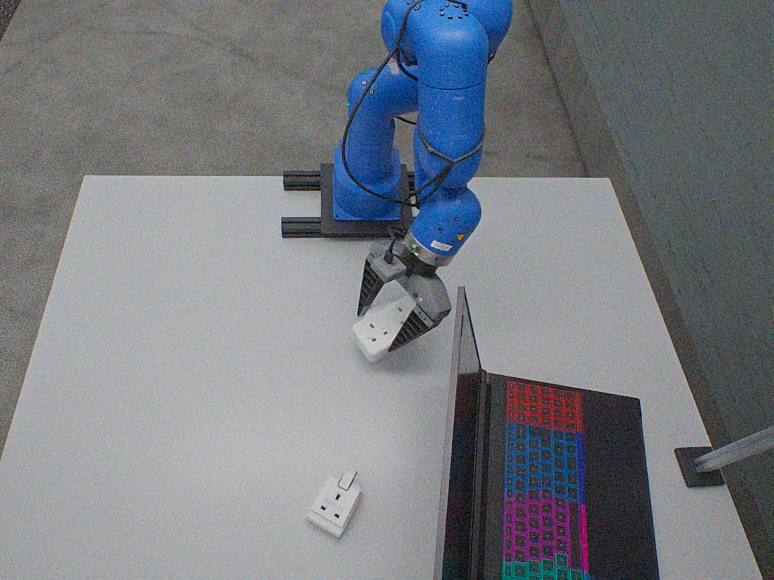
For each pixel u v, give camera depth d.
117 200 1.052
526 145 2.544
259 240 1.029
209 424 0.839
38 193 2.178
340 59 2.772
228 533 0.761
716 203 1.650
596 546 0.772
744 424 1.544
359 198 0.974
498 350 0.945
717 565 0.789
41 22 2.742
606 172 2.302
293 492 0.796
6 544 0.733
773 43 1.436
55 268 2.003
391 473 0.822
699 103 1.723
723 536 0.811
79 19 2.778
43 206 2.146
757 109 1.491
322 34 2.870
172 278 0.970
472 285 1.012
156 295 0.950
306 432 0.844
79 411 0.834
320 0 3.032
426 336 0.949
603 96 2.324
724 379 1.621
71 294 0.938
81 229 1.011
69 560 0.729
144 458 0.805
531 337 0.964
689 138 1.772
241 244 1.021
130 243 1.003
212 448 0.821
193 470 0.802
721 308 1.632
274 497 0.791
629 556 0.769
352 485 0.781
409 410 0.876
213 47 2.744
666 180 1.894
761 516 1.485
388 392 0.889
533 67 2.862
